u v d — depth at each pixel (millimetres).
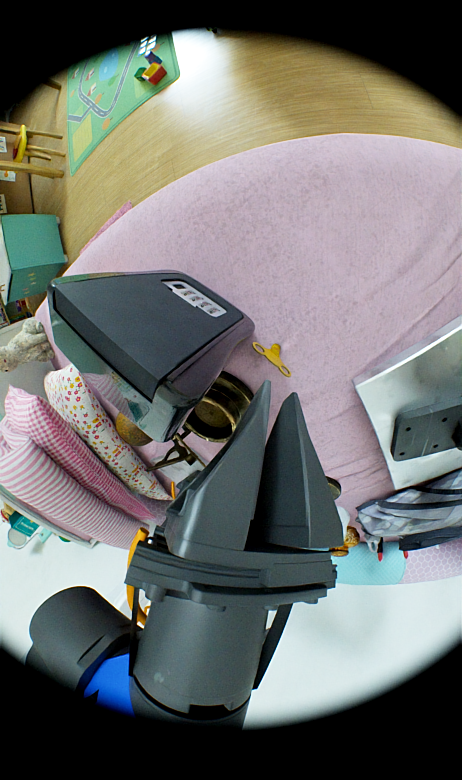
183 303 89
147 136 317
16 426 194
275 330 140
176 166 402
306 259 102
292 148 60
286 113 191
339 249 89
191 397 54
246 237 107
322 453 196
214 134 295
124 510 357
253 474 54
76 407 276
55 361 394
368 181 54
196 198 98
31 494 156
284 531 54
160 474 497
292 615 259
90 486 277
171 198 103
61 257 782
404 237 64
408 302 85
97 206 570
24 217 439
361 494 213
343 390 144
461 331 62
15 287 694
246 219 99
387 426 125
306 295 116
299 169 66
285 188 78
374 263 84
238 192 88
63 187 513
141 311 65
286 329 136
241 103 191
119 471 365
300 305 122
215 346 80
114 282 68
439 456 111
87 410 289
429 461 120
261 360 160
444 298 68
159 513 520
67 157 373
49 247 677
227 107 210
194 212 105
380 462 167
